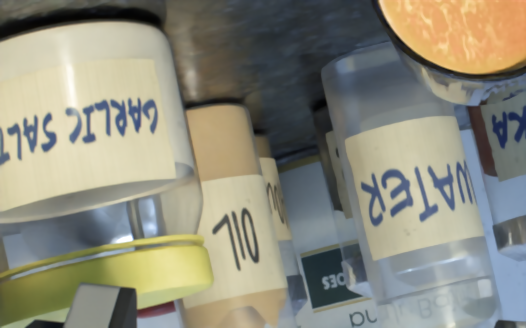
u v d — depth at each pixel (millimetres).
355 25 548
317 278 847
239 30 507
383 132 585
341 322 841
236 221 620
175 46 505
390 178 583
